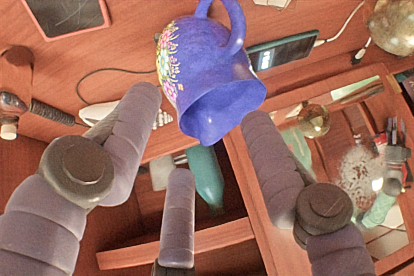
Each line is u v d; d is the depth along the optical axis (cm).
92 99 30.3
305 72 40.1
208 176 43.2
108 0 16.5
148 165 59.9
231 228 35.8
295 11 24.7
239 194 61.8
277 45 29.9
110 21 18.9
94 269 37.1
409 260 26.3
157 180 67.9
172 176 9.9
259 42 29.7
